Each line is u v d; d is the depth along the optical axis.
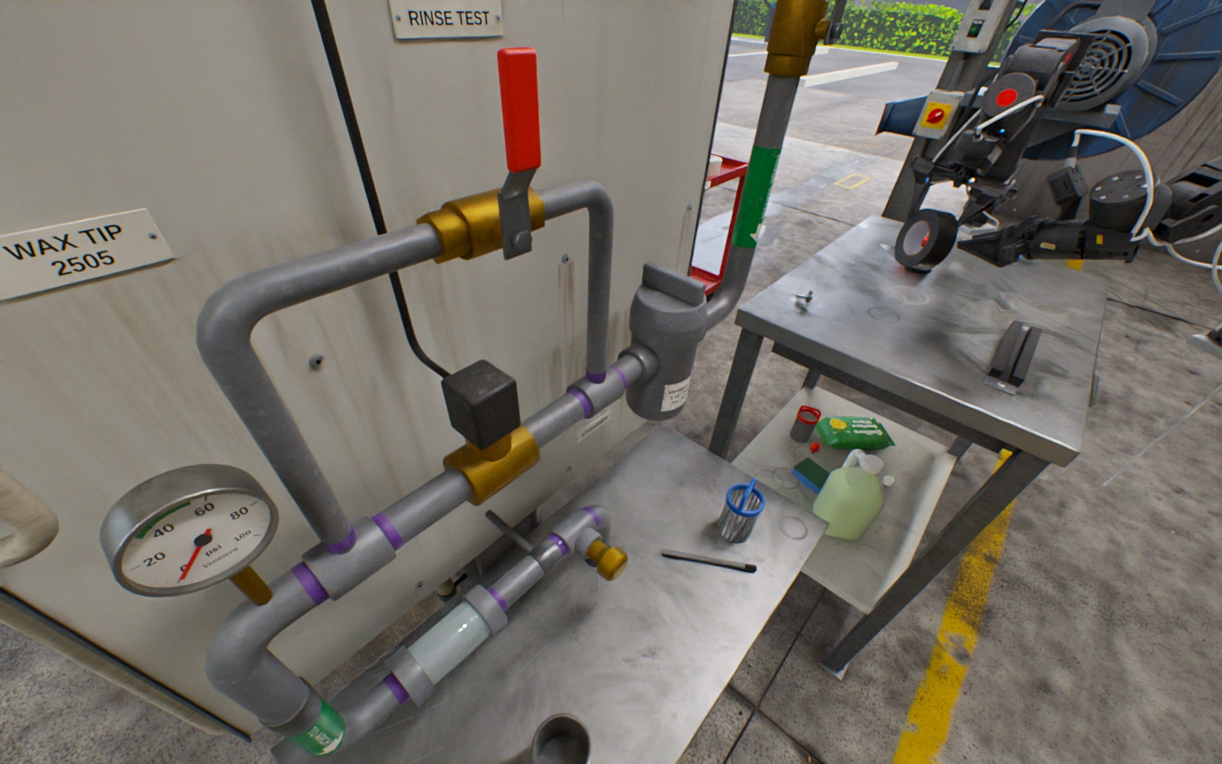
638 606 0.720
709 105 0.619
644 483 0.898
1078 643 1.318
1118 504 1.700
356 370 0.419
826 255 1.078
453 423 0.403
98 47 0.232
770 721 1.147
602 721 0.605
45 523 0.259
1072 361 0.800
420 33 0.331
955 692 1.209
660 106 0.550
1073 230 0.684
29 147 0.231
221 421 0.355
